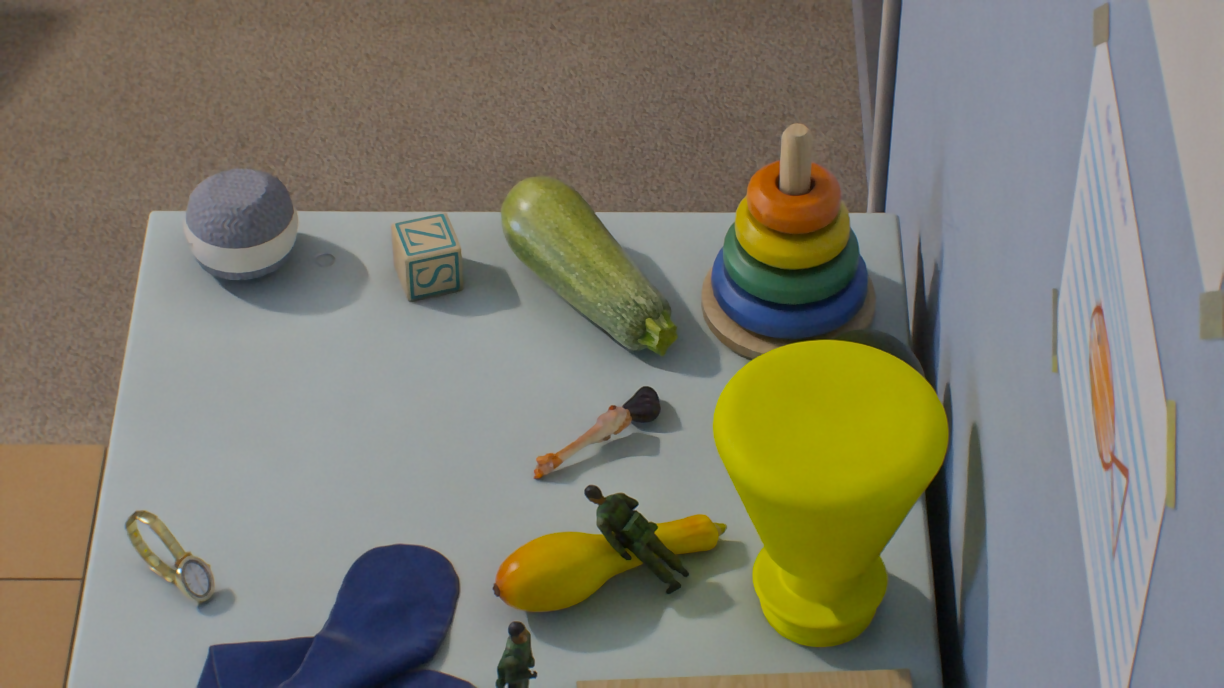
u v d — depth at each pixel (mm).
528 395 2178
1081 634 1490
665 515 2094
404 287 2245
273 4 3510
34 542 2765
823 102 3382
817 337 2199
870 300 2228
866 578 2011
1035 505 1660
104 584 2049
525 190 2235
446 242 2230
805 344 1955
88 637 2015
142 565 2061
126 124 3355
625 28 3477
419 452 2137
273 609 2033
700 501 2103
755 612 2031
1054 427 1587
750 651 2006
